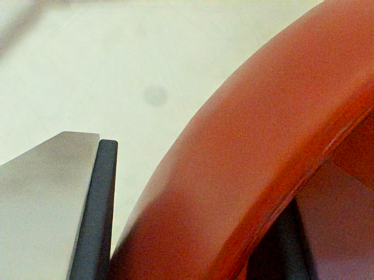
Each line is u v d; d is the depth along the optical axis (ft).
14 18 0.650
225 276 0.237
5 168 0.283
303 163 0.236
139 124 0.657
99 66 0.651
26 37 0.652
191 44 0.643
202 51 0.643
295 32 0.304
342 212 0.275
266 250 0.290
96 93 0.655
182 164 0.294
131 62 0.649
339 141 0.237
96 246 0.250
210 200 0.259
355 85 0.240
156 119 0.655
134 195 0.667
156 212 0.291
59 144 0.306
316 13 0.309
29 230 0.246
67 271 0.229
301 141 0.239
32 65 0.655
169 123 0.655
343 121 0.236
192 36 0.642
